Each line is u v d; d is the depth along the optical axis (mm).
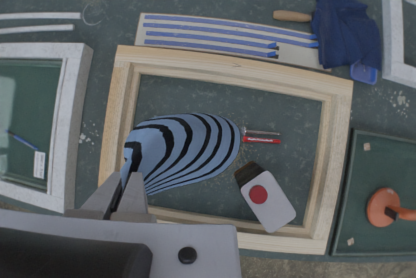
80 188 645
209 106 632
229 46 623
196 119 247
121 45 574
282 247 584
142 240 80
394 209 554
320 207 580
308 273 1516
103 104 636
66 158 587
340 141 573
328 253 636
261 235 584
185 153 203
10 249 50
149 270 70
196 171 251
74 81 578
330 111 600
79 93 604
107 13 627
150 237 82
